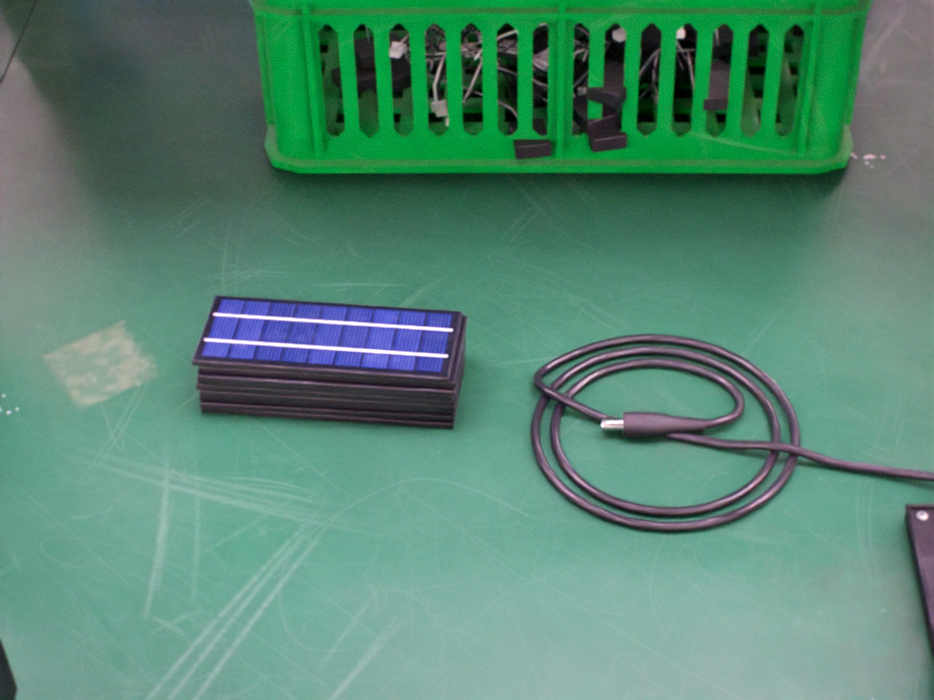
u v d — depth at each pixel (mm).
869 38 957
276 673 633
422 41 813
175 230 836
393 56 863
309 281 804
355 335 732
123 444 725
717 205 842
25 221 845
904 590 655
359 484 705
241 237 831
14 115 917
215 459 718
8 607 658
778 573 664
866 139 882
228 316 743
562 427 728
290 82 831
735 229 827
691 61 892
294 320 740
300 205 849
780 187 852
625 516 683
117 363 764
